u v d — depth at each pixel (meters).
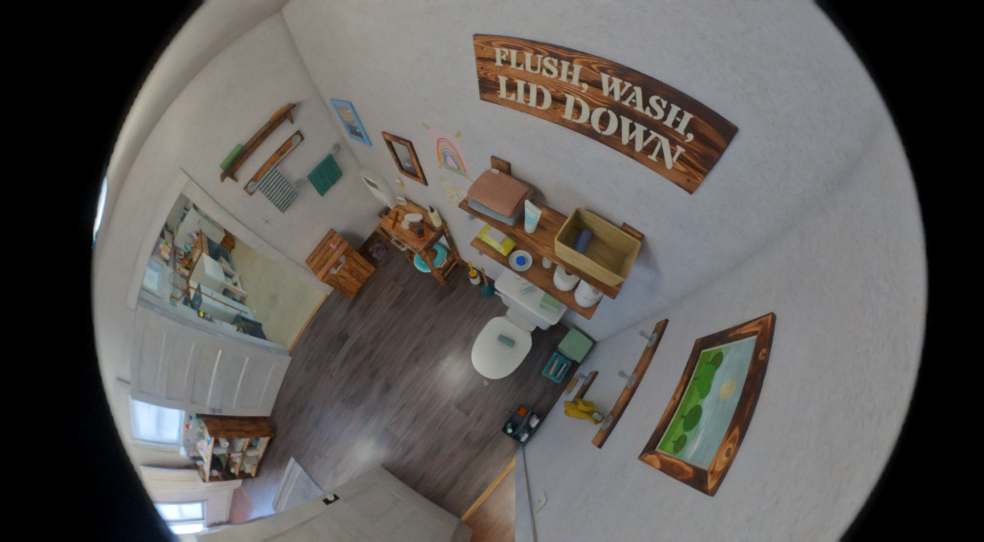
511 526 1.644
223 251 2.535
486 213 0.943
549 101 0.572
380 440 1.941
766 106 0.231
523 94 0.595
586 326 1.907
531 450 1.595
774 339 0.315
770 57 0.141
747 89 0.238
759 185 0.376
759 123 0.273
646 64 0.351
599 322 1.685
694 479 0.290
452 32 0.495
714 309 0.621
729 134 0.340
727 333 0.474
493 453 1.925
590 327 1.871
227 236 2.623
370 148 1.532
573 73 0.460
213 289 1.848
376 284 2.497
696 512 0.234
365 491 1.349
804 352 0.218
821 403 0.134
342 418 1.997
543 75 0.507
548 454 1.224
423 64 0.659
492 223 0.958
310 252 1.979
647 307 1.151
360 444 1.912
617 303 1.316
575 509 0.581
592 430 0.955
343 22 0.524
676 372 0.649
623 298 1.234
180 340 0.759
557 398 2.015
